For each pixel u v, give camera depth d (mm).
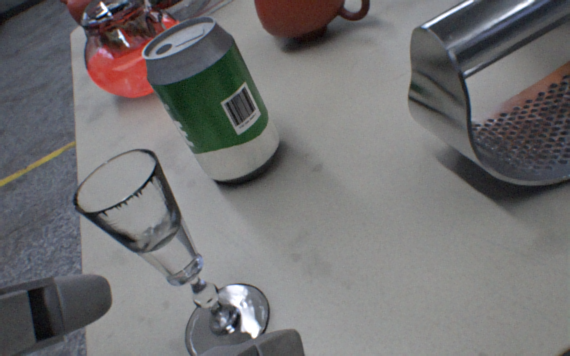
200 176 412
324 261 294
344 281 278
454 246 268
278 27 502
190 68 316
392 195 314
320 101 433
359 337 248
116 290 343
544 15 237
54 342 190
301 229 321
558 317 220
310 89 455
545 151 290
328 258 295
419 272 264
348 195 329
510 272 245
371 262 281
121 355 297
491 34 233
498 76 367
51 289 194
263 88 491
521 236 258
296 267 298
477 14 233
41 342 186
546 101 323
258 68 530
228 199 374
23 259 1831
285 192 356
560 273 235
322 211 327
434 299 249
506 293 237
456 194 296
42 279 192
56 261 1743
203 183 403
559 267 237
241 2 721
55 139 2588
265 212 347
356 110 402
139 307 322
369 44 479
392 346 238
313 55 505
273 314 278
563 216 258
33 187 2255
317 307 271
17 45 4663
